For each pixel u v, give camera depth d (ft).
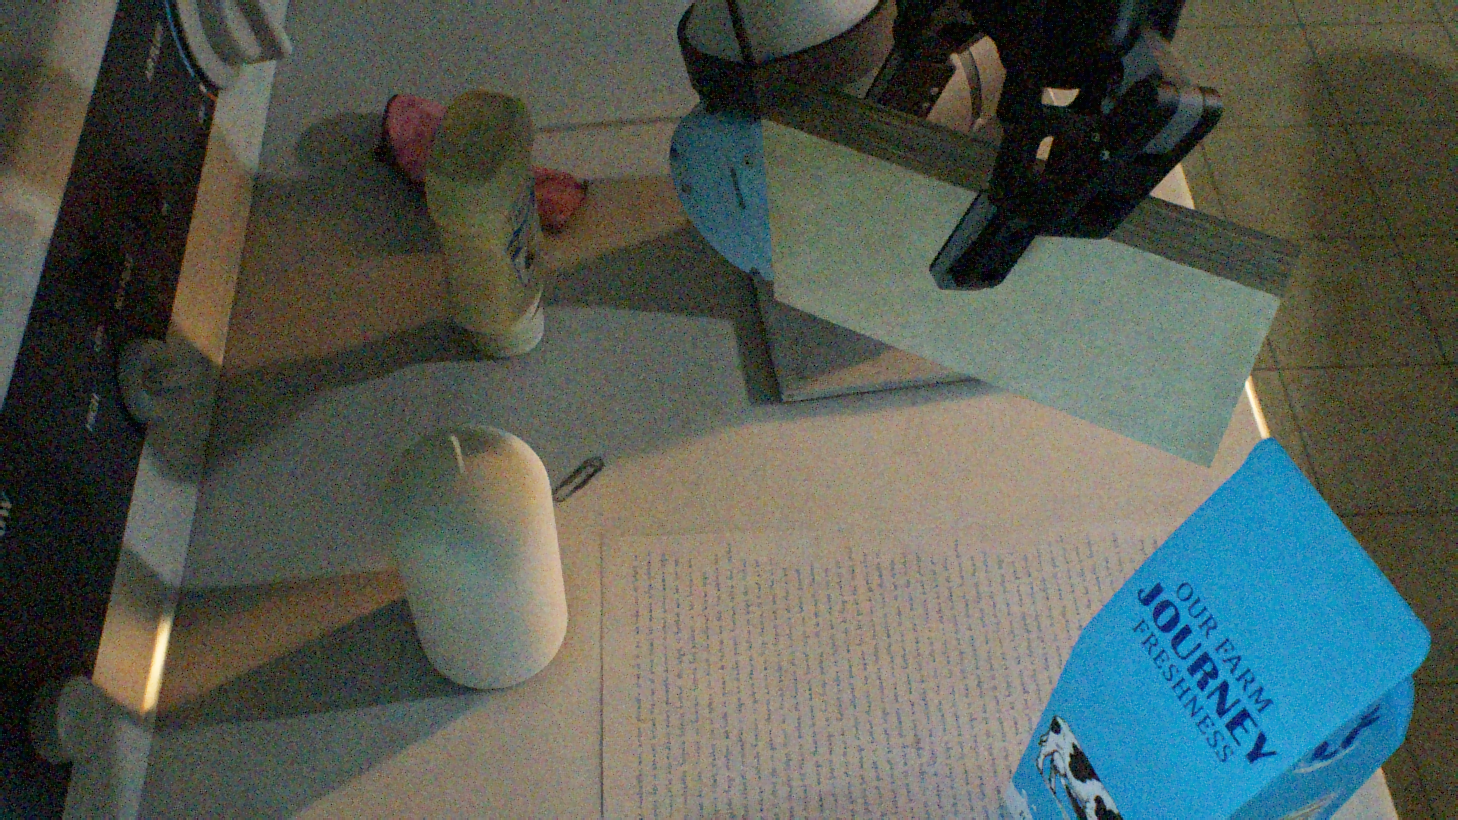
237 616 2.310
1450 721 5.492
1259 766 1.532
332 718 2.213
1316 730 1.475
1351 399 6.361
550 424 2.537
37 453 2.028
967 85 2.189
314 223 2.799
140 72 2.488
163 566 2.311
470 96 2.323
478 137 2.272
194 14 2.675
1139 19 1.311
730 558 2.387
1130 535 2.429
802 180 1.674
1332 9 7.886
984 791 2.166
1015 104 1.403
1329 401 6.352
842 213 1.688
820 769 2.180
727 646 2.295
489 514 1.941
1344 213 7.008
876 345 2.616
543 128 2.964
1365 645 1.433
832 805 2.148
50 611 2.002
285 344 2.627
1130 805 1.756
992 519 2.443
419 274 2.730
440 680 2.253
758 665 2.277
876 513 2.445
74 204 2.219
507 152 2.251
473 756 2.182
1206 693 1.582
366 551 2.383
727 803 2.147
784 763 2.184
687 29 2.079
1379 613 1.409
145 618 2.236
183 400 2.457
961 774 2.180
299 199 2.835
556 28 3.143
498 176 2.226
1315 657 1.474
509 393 2.574
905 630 2.318
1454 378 6.439
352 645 2.284
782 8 1.949
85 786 2.021
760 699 2.244
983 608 2.343
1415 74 7.595
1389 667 1.415
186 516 2.393
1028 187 1.437
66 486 2.084
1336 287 6.734
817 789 2.162
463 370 2.602
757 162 2.026
